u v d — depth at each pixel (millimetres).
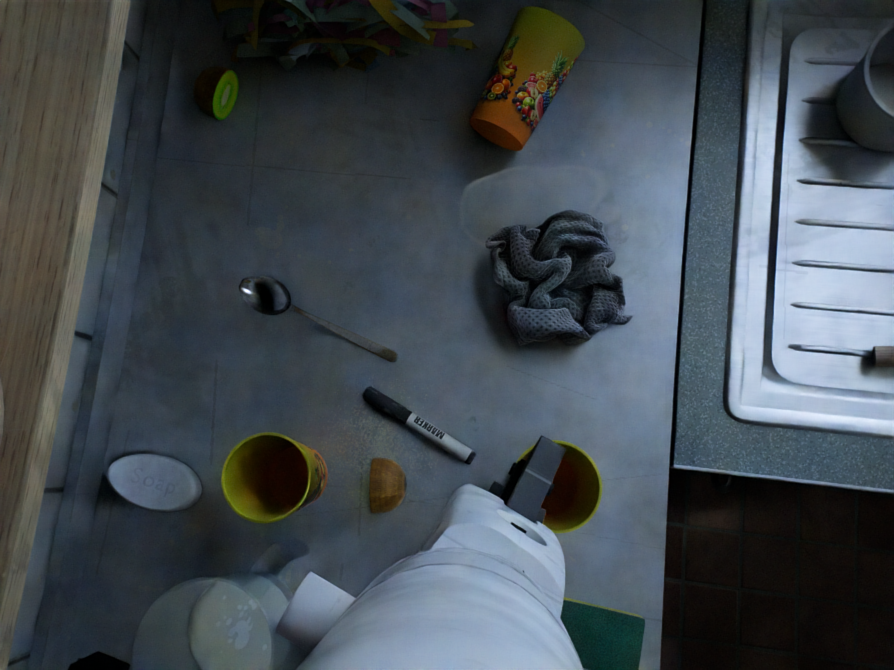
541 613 211
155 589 878
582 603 834
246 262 932
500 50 957
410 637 145
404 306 914
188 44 979
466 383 896
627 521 863
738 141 924
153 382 915
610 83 943
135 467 872
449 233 925
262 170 949
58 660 855
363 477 885
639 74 943
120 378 918
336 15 874
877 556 1678
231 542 882
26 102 441
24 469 409
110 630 874
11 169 436
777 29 940
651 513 863
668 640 1672
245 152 954
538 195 926
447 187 934
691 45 945
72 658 871
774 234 905
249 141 956
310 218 937
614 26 954
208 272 933
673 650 1669
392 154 944
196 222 943
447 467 882
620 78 944
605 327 898
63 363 431
